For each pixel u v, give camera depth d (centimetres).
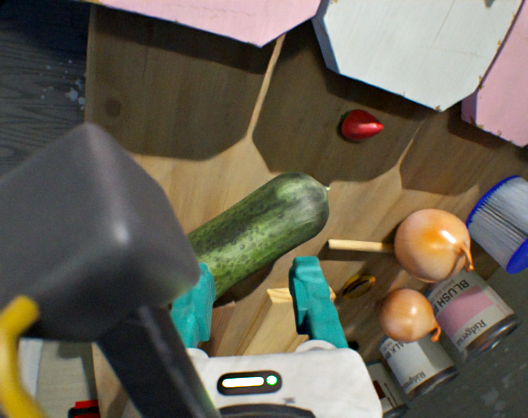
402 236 31.0
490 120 22.7
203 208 23.5
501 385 54.2
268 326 35.0
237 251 21.1
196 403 5.1
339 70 16.1
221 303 29.8
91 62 14.9
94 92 15.9
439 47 17.0
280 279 33.1
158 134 18.7
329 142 23.4
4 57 70.2
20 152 87.1
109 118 17.1
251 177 23.1
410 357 51.7
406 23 15.5
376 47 15.9
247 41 13.7
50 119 84.7
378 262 37.9
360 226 31.7
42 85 78.3
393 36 15.7
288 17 13.6
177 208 22.7
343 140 23.8
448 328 45.7
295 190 20.9
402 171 28.4
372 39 15.5
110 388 36.8
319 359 9.1
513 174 36.2
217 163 21.4
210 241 21.5
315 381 8.4
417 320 39.2
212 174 21.8
